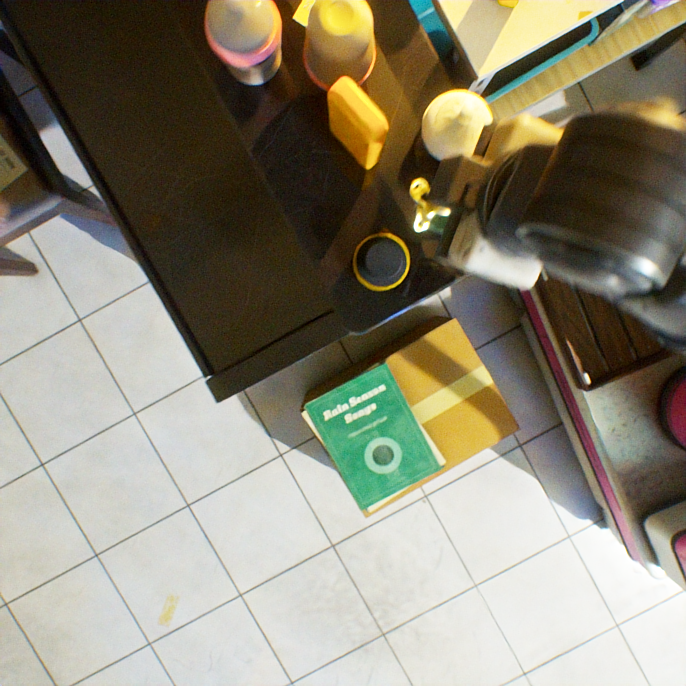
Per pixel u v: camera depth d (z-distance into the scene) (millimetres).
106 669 1736
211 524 1706
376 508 1427
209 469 1695
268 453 1691
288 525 1706
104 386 1678
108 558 1713
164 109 843
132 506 1702
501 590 1720
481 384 1405
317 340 825
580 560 1714
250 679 1738
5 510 1703
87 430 1687
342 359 1673
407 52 708
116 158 862
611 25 1110
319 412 1376
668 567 1378
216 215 855
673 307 292
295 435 1688
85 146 864
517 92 1203
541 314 1416
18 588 1719
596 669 1737
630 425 1430
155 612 1724
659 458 1435
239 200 848
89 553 1712
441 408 1409
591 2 692
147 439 1688
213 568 1715
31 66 845
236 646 1731
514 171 330
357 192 719
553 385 1574
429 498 1701
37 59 856
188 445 1690
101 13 836
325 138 715
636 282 265
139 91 844
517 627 1728
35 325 1666
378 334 1668
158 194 862
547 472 1696
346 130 635
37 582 1717
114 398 1680
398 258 679
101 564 1714
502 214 329
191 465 1694
